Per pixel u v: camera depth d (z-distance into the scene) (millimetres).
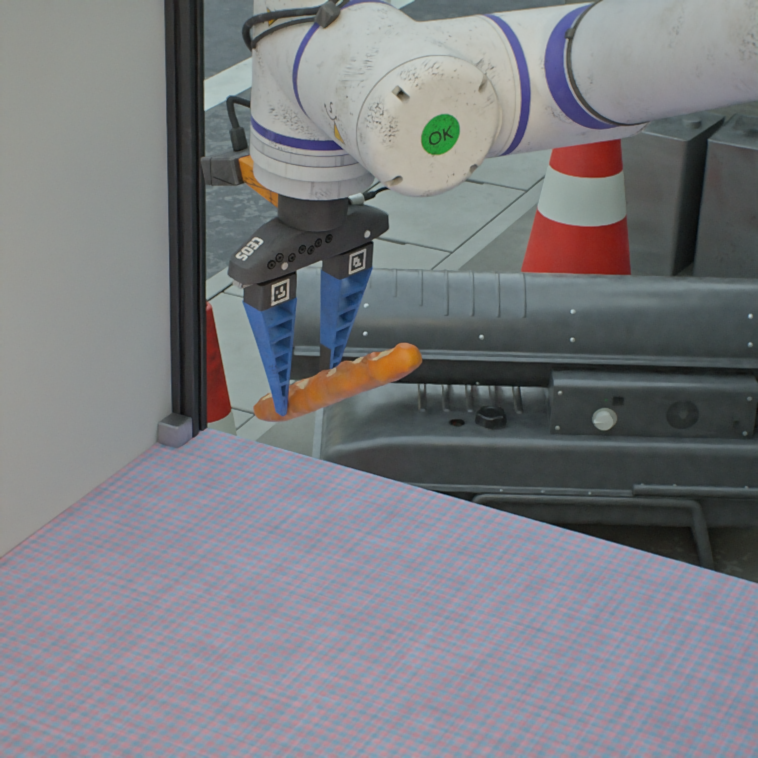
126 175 1887
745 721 1646
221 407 2611
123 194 1890
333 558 1865
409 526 1925
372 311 3187
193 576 1826
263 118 1378
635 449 3178
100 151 1835
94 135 1819
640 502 3198
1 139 1688
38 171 1750
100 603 1779
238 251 1424
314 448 3317
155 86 1897
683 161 4372
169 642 1724
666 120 4484
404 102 1216
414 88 1213
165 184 1958
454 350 3194
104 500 1952
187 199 1955
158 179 1943
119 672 1680
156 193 1946
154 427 2055
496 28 1283
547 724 1632
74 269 1842
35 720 1613
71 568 1832
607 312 3191
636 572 1861
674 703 1666
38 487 1875
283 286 1446
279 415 1547
